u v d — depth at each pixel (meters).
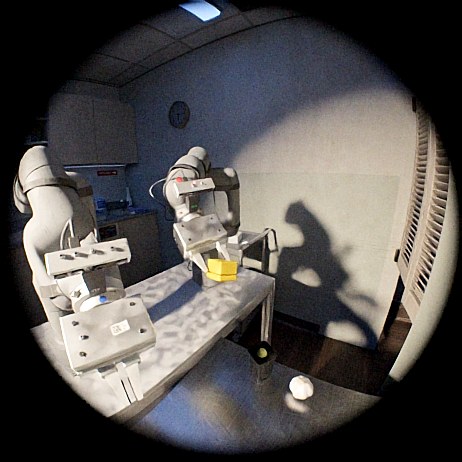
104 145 1.962
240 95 1.490
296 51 1.199
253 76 1.398
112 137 2.019
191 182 0.427
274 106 1.379
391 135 1.055
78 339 0.213
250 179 1.621
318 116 1.247
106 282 0.269
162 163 2.126
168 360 0.488
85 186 0.434
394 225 1.160
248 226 1.738
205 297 0.760
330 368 1.289
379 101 1.039
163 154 2.087
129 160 2.237
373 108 1.068
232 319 0.649
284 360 1.387
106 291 0.261
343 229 1.337
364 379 1.163
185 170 0.496
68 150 1.673
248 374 0.455
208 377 0.447
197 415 0.359
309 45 1.145
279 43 1.237
